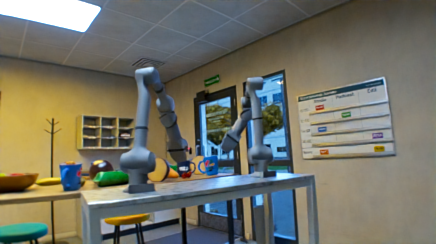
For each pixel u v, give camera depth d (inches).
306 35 110.29
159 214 155.43
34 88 134.67
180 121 178.06
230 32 120.43
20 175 36.02
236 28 116.81
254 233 125.23
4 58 125.11
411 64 80.13
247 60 135.02
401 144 81.51
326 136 101.10
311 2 97.52
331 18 102.03
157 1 92.57
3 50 118.32
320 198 101.69
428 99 76.06
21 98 129.48
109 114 163.53
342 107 95.88
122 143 166.75
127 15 100.25
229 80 144.23
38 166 131.38
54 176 136.38
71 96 148.51
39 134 133.87
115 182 45.19
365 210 88.59
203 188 34.03
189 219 163.60
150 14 101.03
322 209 100.72
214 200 33.39
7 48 116.82
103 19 101.66
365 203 88.81
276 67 121.17
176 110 182.56
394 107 83.76
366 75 91.23
